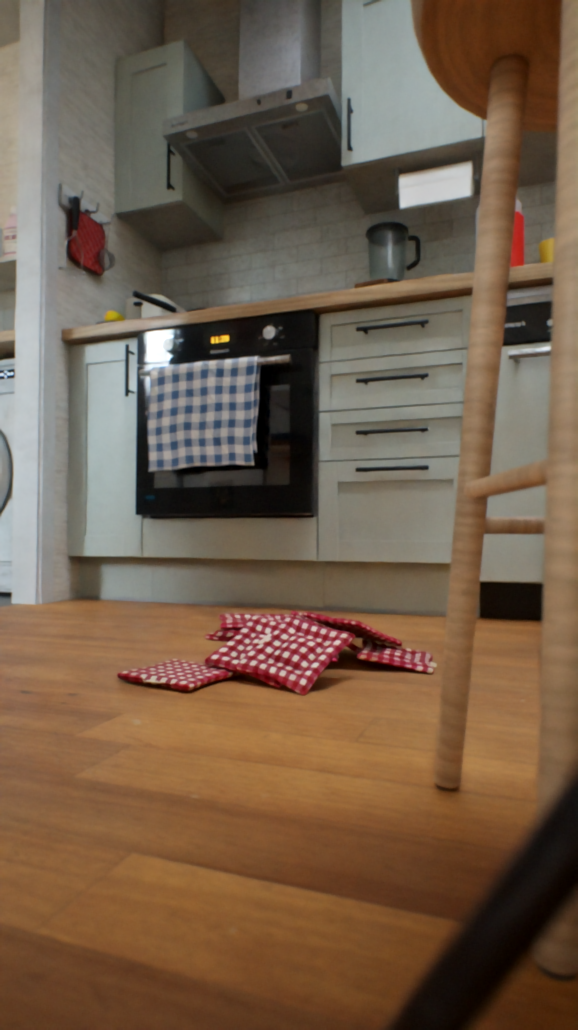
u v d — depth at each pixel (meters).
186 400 1.858
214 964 0.327
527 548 1.610
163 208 2.349
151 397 1.899
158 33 2.688
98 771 0.593
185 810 0.509
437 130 1.968
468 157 2.024
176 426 1.870
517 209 1.719
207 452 1.830
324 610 1.877
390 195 2.252
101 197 2.321
